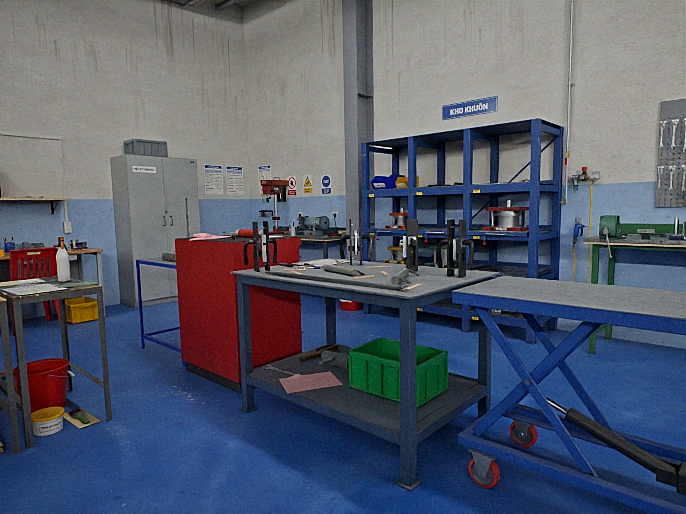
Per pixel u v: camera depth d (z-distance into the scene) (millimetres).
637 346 3644
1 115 4744
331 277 2265
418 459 2079
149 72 5847
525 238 3714
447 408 2103
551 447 2159
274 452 2163
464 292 1813
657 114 3544
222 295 2856
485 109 4455
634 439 1850
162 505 1789
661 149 3547
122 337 4196
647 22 3534
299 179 6321
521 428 2158
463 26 4533
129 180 5296
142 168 5399
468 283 2139
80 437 2343
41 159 5028
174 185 5705
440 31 4704
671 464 1635
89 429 2428
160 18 5912
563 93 3978
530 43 4124
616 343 3732
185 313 3191
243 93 6908
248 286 2558
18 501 1831
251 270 2583
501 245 4474
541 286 1907
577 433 1974
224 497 1831
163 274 5664
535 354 3498
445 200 4840
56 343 4043
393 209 5226
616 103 3720
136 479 1966
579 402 2641
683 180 3425
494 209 3976
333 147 5843
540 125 3589
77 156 5290
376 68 5283
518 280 2068
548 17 4004
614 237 3270
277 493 1850
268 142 6693
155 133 5949
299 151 6271
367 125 5430
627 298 1636
